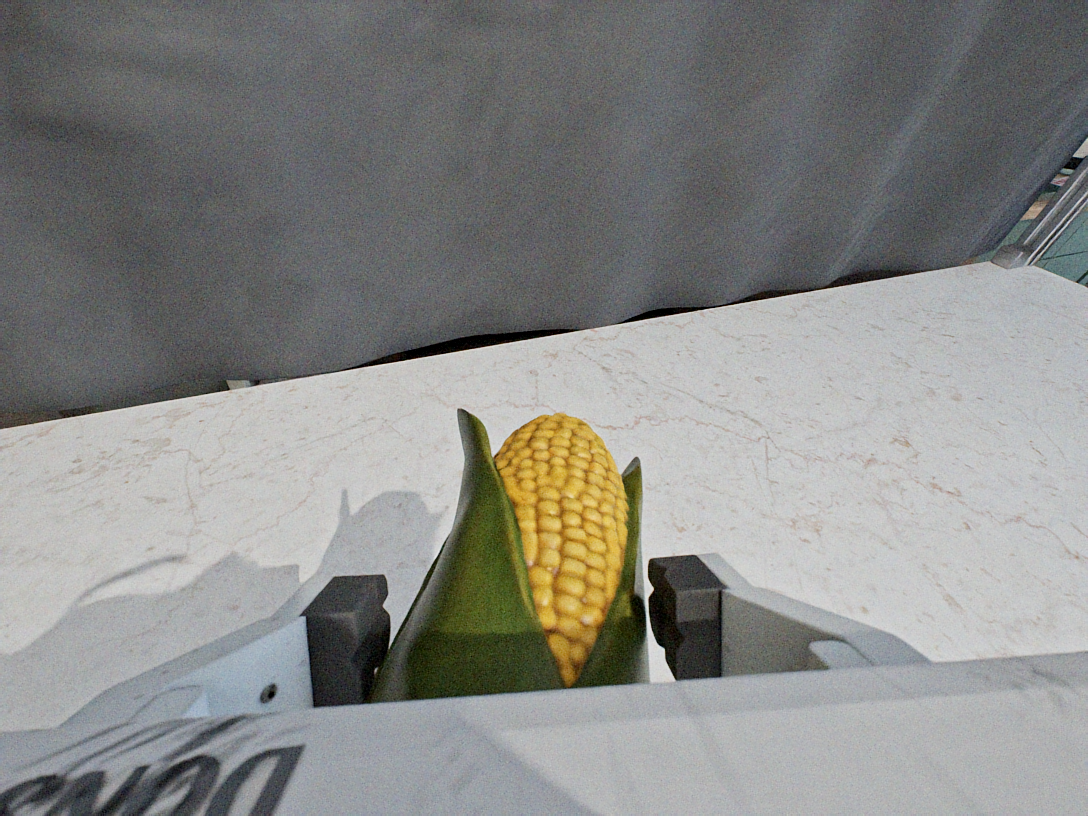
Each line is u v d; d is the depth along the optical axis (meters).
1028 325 0.520
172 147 0.265
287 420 0.357
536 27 0.290
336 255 0.344
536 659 0.072
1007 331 0.508
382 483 0.317
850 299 0.547
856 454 0.358
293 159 0.292
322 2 0.255
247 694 0.065
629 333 0.471
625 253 0.425
